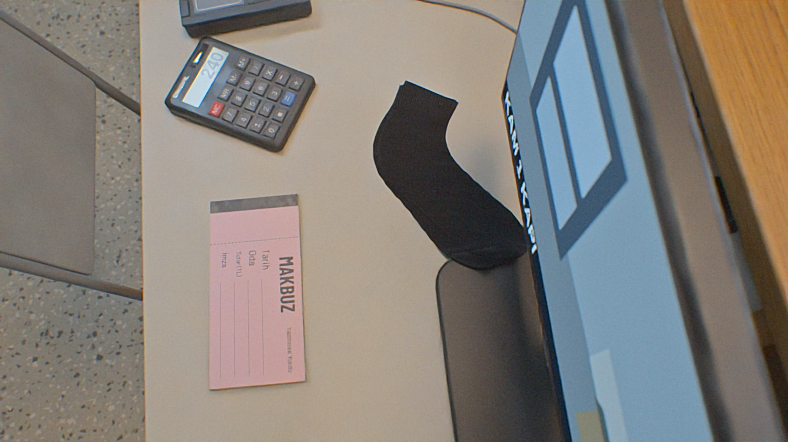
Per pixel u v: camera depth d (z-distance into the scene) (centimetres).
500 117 71.2
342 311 65.0
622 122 30.1
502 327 62.5
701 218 26.3
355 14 76.2
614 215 32.6
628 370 33.1
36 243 72.1
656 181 27.2
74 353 140.0
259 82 71.7
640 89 28.3
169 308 65.8
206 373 63.5
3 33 74.1
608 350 36.0
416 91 72.1
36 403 136.9
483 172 69.2
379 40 74.9
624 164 30.4
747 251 42.4
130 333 140.9
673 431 28.1
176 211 69.1
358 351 63.7
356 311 64.9
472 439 59.4
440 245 66.3
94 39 165.5
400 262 66.4
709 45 44.7
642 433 32.0
